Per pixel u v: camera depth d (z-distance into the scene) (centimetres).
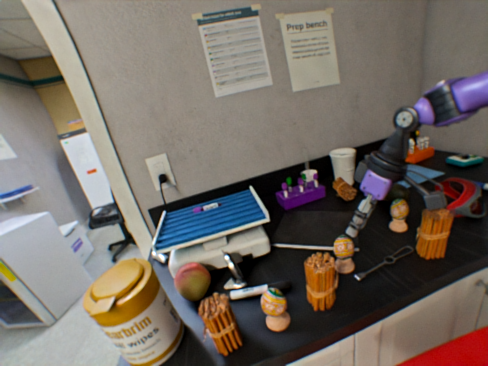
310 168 90.5
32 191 229.8
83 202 344.4
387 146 31.6
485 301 53.8
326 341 33.7
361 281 41.1
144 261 37.0
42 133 288.1
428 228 39.5
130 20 60.5
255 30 70.2
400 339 49.1
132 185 76.4
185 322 41.2
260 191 88.1
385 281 39.5
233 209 58.6
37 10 54.3
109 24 59.5
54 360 133.0
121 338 29.7
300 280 45.6
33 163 259.2
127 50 62.9
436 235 38.7
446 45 80.1
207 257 51.5
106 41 60.7
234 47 70.5
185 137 76.2
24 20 212.4
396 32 82.5
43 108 303.2
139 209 79.5
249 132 81.3
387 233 51.8
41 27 55.4
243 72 73.9
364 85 86.5
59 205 284.8
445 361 29.1
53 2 55.0
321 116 86.2
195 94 72.6
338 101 85.9
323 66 79.8
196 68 69.9
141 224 80.4
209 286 49.7
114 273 33.8
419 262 41.1
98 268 224.2
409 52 86.8
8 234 143.1
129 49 62.9
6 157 227.3
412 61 88.5
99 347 133.9
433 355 29.9
